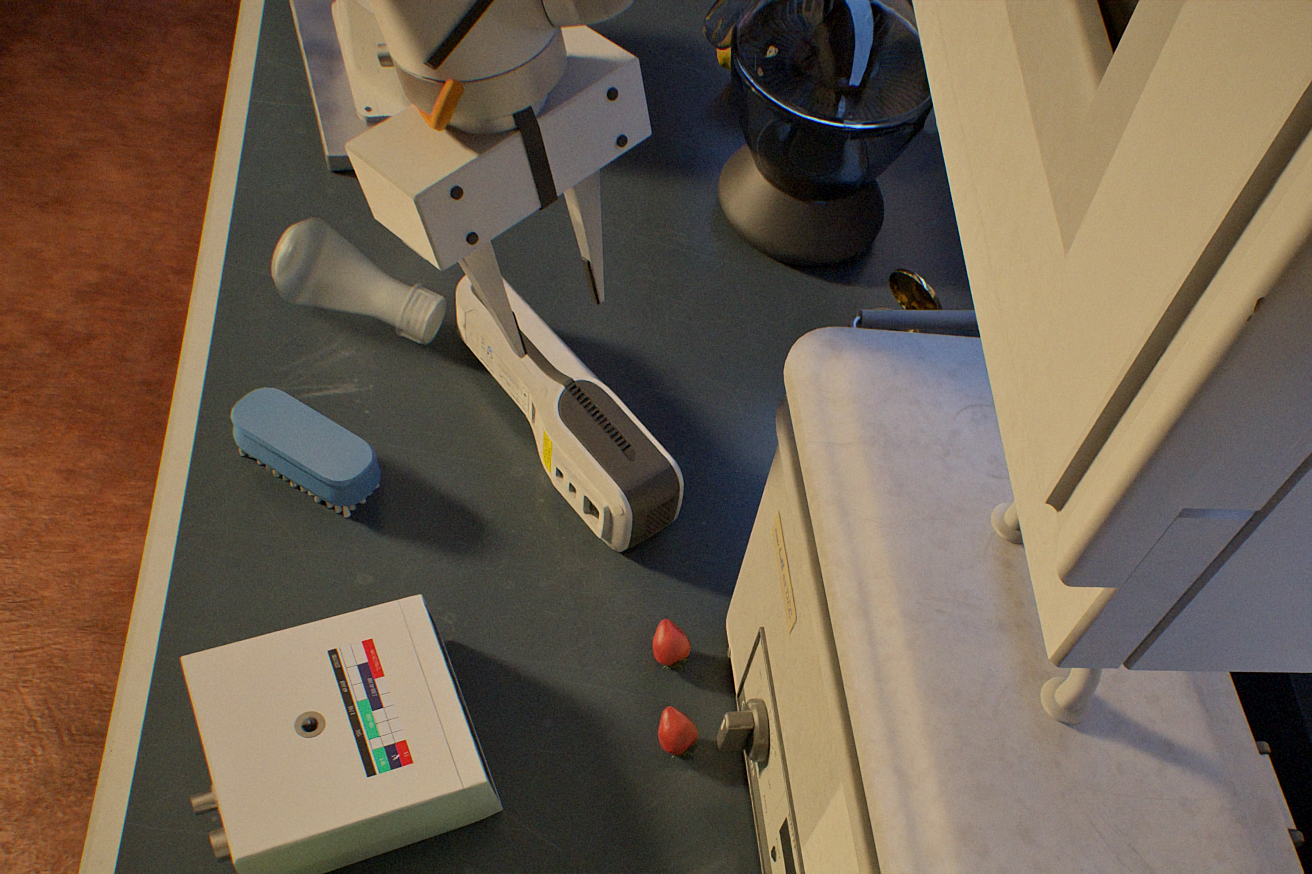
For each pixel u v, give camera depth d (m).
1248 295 0.198
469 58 0.565
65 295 1.924
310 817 0.669
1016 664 0.553
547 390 0.833
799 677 0.638
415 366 0.896
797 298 0.992
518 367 0.847
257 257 0.920
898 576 0.560
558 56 0.596
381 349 0.898
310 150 0.981
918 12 0.422
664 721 0.767
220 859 0.675
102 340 1.895
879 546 0.567
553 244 0.976
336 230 0.946
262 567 0.798
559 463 0.822
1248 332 0.202
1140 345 0.221
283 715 0.694
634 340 0.943
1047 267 0.260
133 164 2.074
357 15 0.946
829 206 0.975
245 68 1.012
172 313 1.941
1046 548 0.310
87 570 1.709
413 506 0.838
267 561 0.800
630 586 0.836
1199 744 0.558
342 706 0.702
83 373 1.862
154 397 1.862
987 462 0.610
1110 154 0.234
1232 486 0.246
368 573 0.808
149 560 0.787
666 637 0.794
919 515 0.581
